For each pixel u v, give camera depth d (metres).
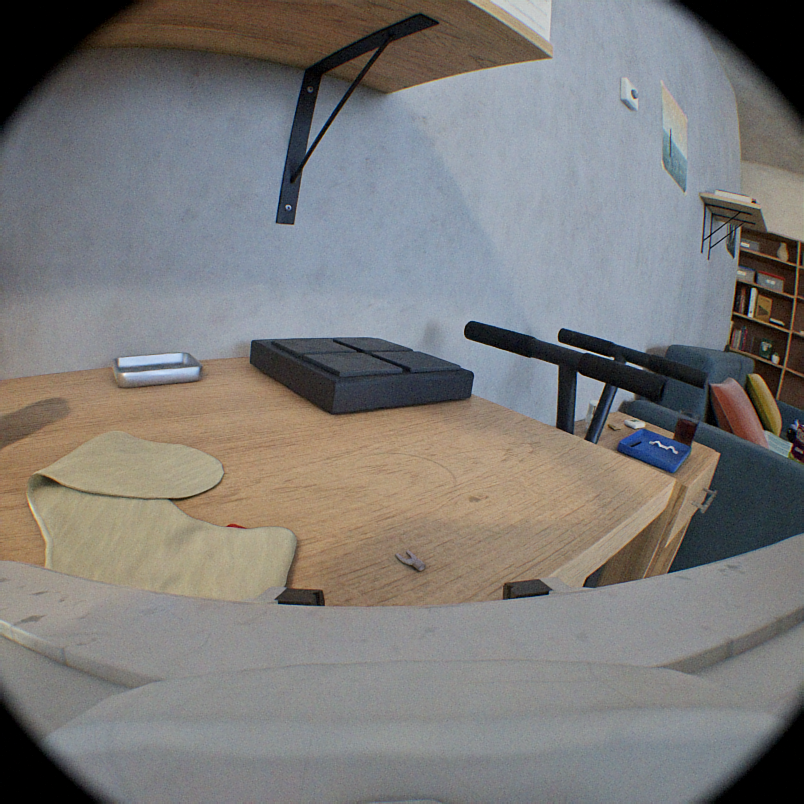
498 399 0.890
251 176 0.457
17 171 0.267
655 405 1.269
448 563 0.204
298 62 0.408
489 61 0.370
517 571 0.202
